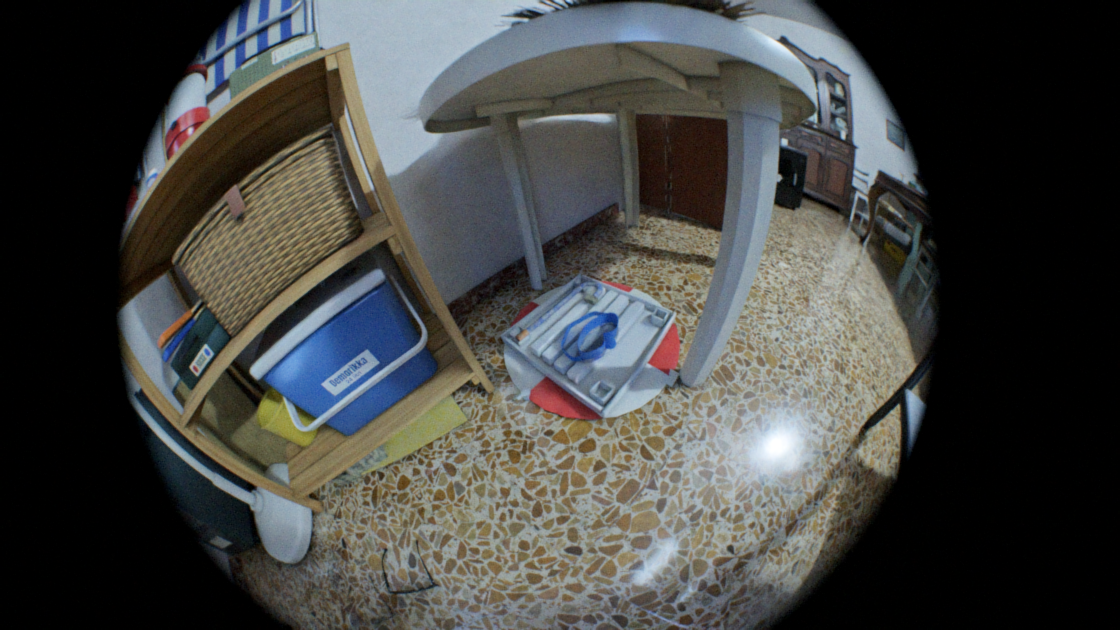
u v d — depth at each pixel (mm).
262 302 248
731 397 449
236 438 286
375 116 478
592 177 1228
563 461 466
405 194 660
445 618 143
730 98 164
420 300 790
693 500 299
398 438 562
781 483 207
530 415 582
